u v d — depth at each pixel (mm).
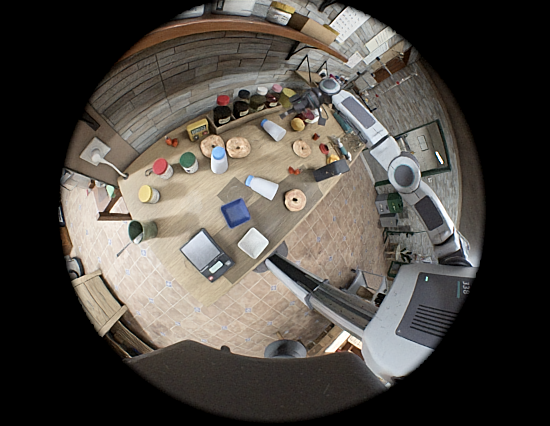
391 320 104
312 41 116
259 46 198
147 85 114
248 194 447
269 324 1299
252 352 1135
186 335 851
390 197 2109
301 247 1557
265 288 1336
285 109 548
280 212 489
